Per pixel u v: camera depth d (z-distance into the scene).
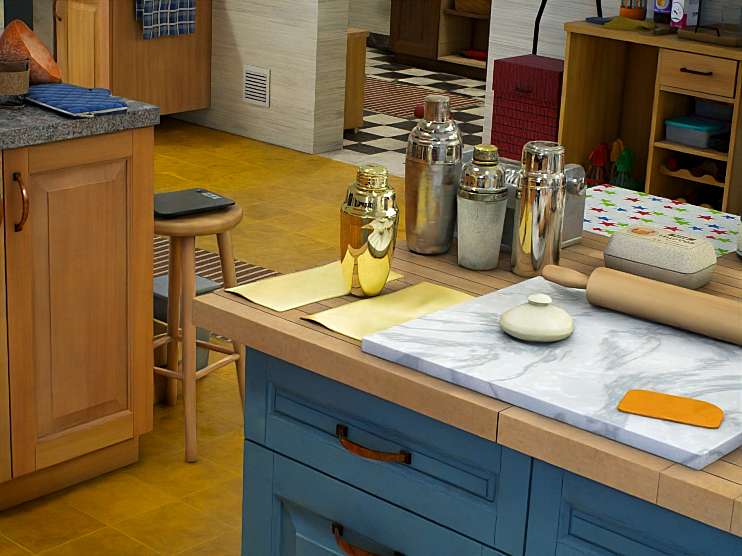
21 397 3.321
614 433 1.725
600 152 5.542
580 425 1.755
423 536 1.949
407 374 1.897
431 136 2.324
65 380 3.406
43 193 3.240
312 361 1.996
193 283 3.650
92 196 3.337
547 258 2.289
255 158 6.802
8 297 3.230
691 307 2.012
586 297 2.161
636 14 5.479
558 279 2.152
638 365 1.908
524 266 2.296
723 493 1.608
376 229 2.121
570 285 2.144
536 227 2.272
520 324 1.959
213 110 7.335
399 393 1.899
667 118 5.256
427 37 9.110
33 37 3.559
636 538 1.724
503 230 2.465
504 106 5.723
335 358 1.965
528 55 5.826
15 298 3.245
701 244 2.278
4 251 3.194
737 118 4.991
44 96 3.338
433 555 1.944
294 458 2.090
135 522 3.407
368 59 9.467
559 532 1.795
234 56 7.159
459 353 1.920
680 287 2.047
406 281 2.259
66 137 3.219
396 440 1.955
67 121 3.211
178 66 7.127
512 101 5.693
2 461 3.324
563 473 1.773
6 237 3.189
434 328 2.006
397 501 1.969
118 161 3.380
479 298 2.135
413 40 9.187
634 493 1.682
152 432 3.884
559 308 1.995
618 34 5.218
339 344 1.988
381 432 1.972
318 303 2.143
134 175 3.412
